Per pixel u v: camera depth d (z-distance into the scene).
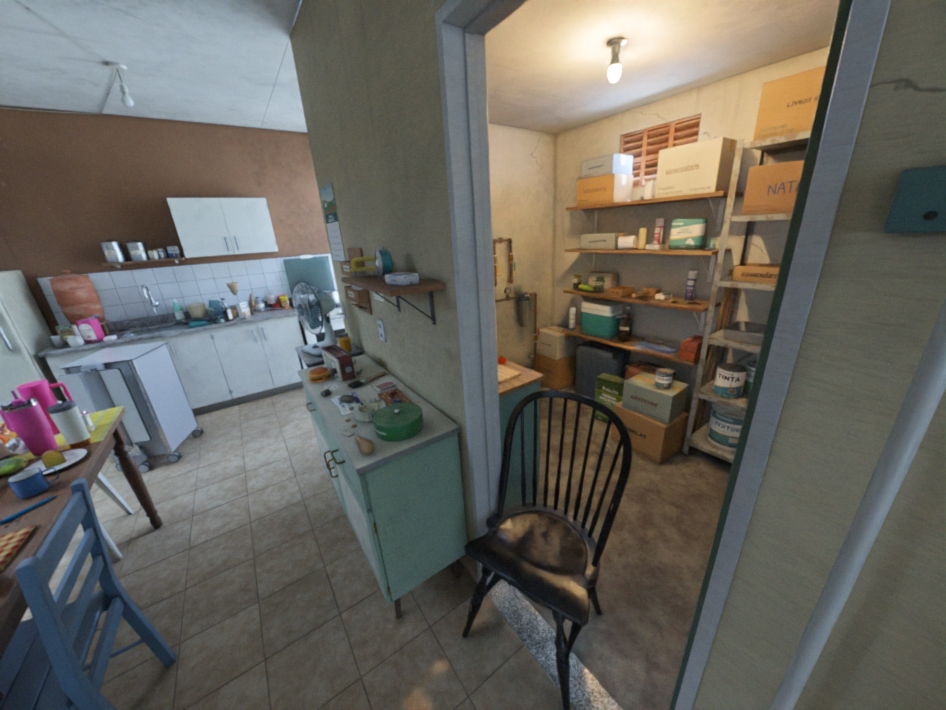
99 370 2.246
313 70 1.763
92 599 1.158
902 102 0.340
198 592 1.638
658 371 2.312
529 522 1.411
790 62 1.819
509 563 1.237
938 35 0.313
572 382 3.644
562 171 3.168
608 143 2.751
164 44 1.944
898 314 0.378
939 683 0.417
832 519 0.470
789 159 1.920
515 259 3.218
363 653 1.366
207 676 1.309
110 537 1.975
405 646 1.383
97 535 1.117
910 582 0.419
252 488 2.331
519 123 2.759
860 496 0.440
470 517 1.503
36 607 0.807
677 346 2.620
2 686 0.922
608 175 2.535
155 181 3.139
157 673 1.322
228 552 1.848
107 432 1.609
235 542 1.910
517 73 1.868
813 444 0.468
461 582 1.631
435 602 1.547
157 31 1.821
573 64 1.794
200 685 1.282
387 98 1.201
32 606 0.802
